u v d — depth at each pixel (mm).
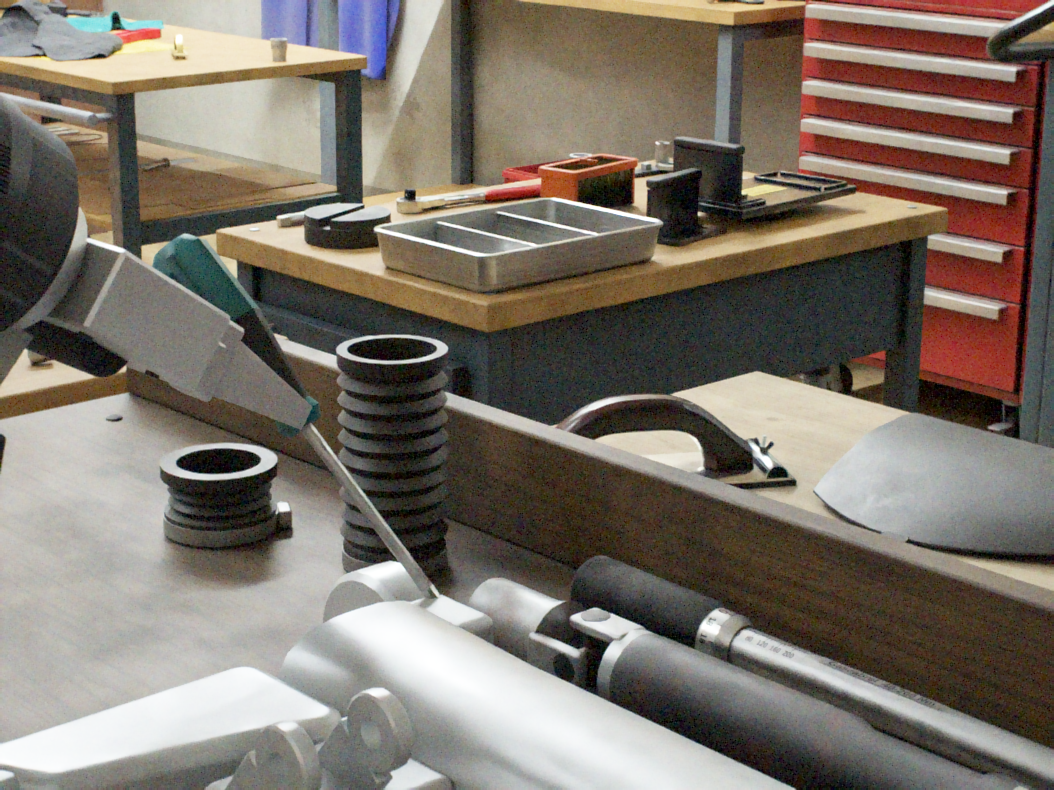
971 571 947
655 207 2151
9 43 3658
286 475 1291
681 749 736
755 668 977
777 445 1715
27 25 3679
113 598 1093
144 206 3536
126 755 752
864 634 989
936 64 4008
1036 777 869
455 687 784
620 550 1107
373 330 2066
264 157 6620
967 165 4039
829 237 2208
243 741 768
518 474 1159
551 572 1134
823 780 855
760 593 1036
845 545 988
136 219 3394
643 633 952
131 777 748
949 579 945
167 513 1179
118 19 4034
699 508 1057
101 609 1078
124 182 3364
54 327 814
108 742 762
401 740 720
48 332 816
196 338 813
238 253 2176
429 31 5900
